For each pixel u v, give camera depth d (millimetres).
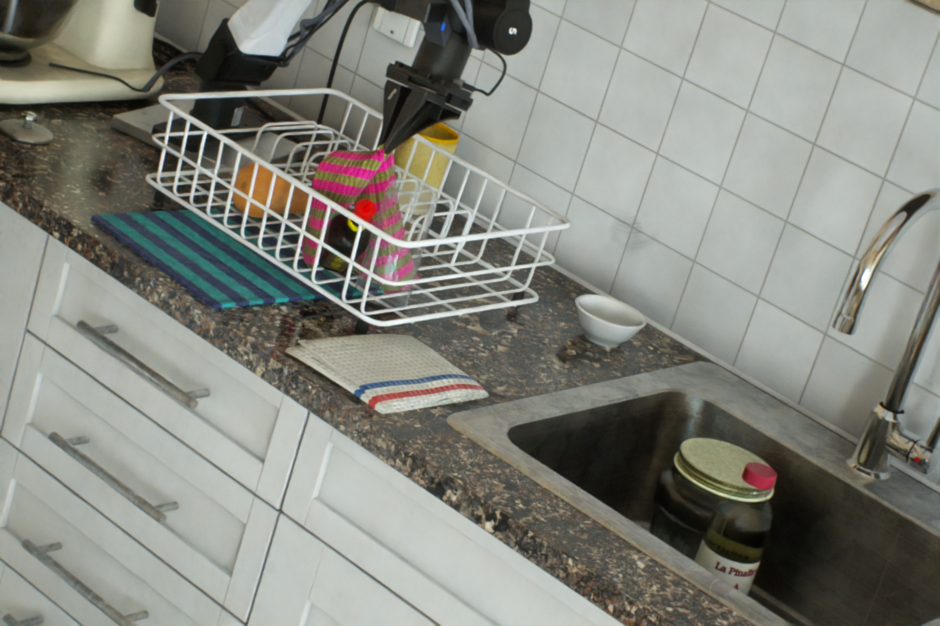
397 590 2386
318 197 2544
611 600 2158
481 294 2768
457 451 2330
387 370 2436
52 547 2711
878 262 2350
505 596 2303
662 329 2835
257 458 2503
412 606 2379
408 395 2398
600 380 2624
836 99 2650
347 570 2429
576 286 2895
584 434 2552
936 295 2510
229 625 2553
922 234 2597
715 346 2791
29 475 2750
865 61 2622
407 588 2377
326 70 3155
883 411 2559
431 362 2491
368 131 3117
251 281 2577
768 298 2736
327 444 2430
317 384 2381
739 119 2737
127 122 2920
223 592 2554
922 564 2506
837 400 2689
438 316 2598
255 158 2600
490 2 2537
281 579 2493
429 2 2494
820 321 2693
